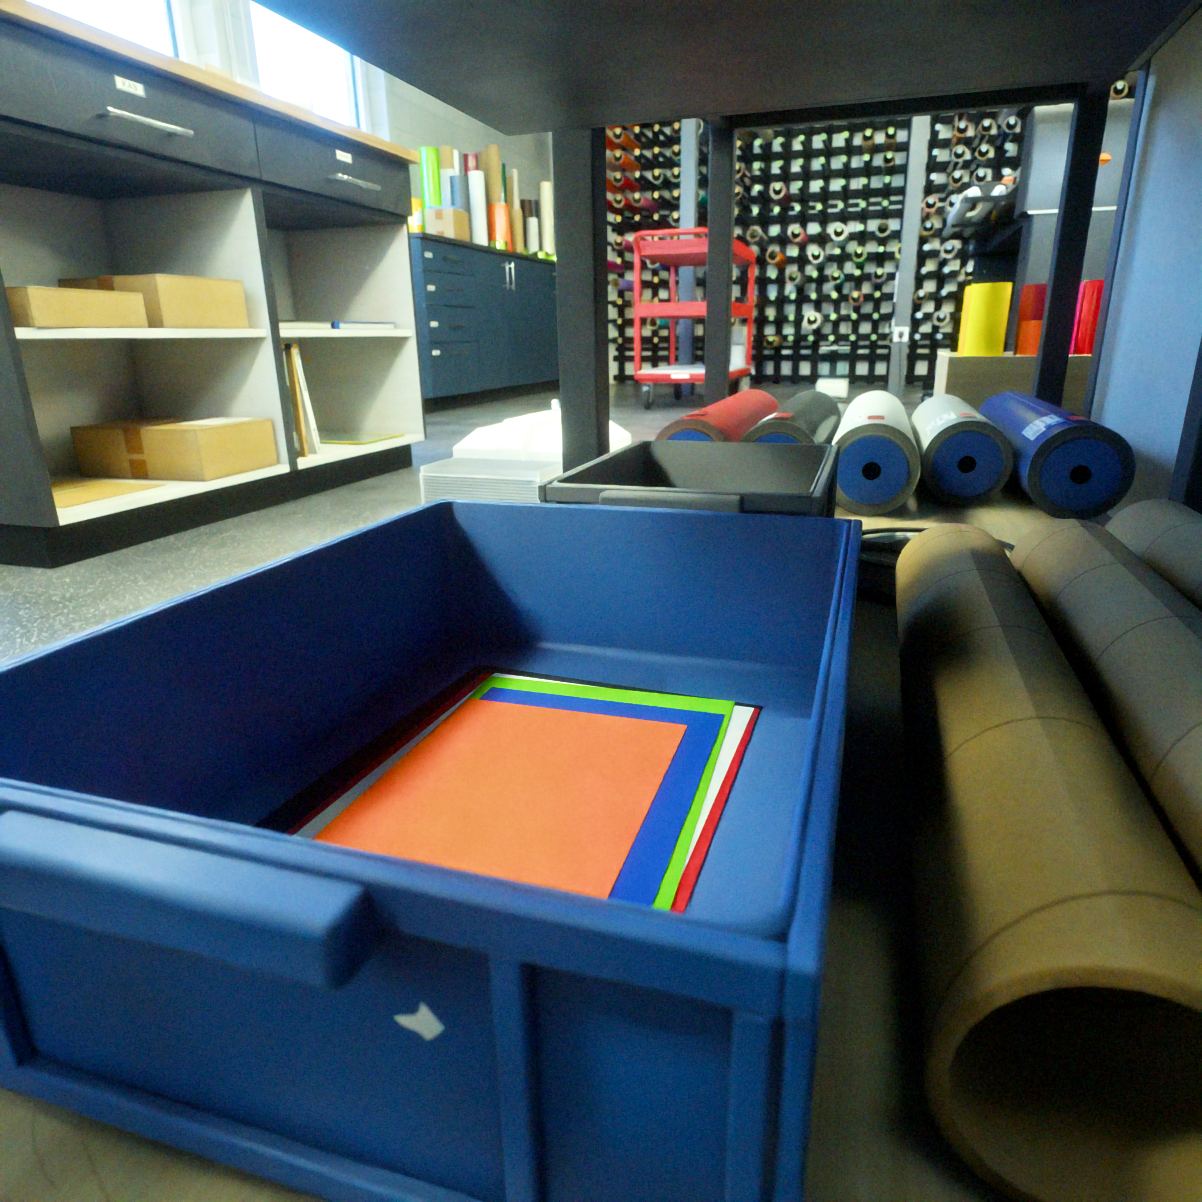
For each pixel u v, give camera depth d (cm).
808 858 18.1
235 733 40.3
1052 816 25.4
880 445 104.3
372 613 50.9
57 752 31.3
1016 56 55.4
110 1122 23.9
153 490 174.9
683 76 58.7
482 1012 18.6
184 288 176.4
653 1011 17.0
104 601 135.7
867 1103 25.5
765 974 15.2
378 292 260.3
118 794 34.1
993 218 363.7
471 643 60.6
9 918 23.3
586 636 58.3
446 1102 19.9
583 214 91.3
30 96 137.4
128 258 204.7
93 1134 24.9
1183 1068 23.9
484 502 57.6
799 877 17.5
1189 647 38.8
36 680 30.2
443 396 484.7
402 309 259.6
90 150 150.4
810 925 16.0
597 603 57.2
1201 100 119.3
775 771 42.3
